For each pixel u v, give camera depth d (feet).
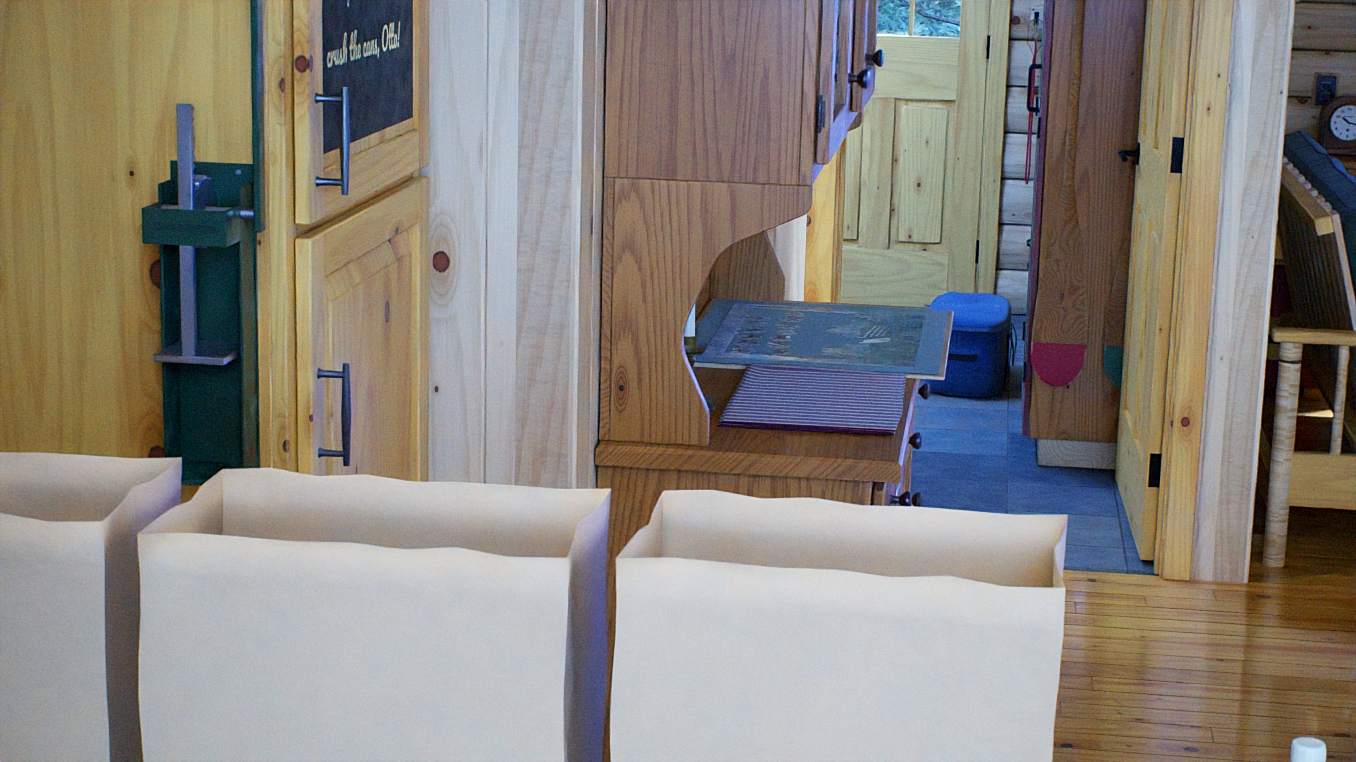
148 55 8.697
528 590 5.142
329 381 9.276
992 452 23.332
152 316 8.911
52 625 5.367
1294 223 23.054
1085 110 22.100
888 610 5.085
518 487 5.698
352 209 9.668
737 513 5.686
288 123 8.735
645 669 5.195
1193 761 15.374
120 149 8.788
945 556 5.620
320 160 8.931
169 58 8.688
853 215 30.481
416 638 5.213
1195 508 19.141
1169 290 19.182
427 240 10.681
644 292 11.432
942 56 29.885
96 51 8.720
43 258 8.920
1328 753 15.580
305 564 5.204
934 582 5.054
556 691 5.187
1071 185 22.071
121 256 8.877
